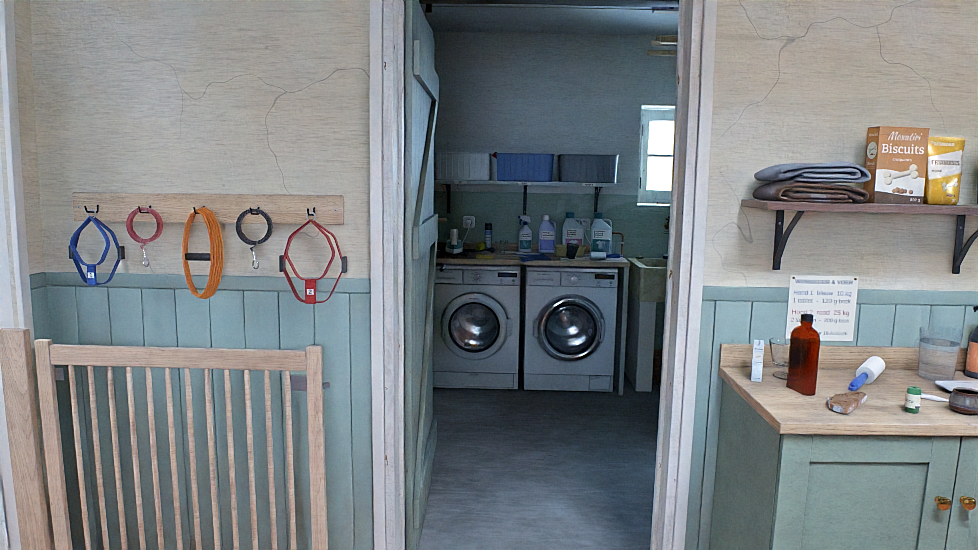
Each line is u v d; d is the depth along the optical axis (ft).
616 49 15.788
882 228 6.645
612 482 10.601
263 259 6.919
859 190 5.946
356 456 7.152
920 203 6.198
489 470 10.985
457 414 13.585
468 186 16.365
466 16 14.321
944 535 5.364
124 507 7.353
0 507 6.926
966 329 6.729
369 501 7.219
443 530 9.056
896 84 6.452
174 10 6.599
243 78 6.673
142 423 7.196
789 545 5.421
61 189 6.897
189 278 6.732
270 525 7.305
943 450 5.264
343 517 7.258
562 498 10.041
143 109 6.748
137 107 6.747
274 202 6.745
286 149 6.755
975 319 6.711
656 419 13.457
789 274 6.747
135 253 6.961
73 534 7.418
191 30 6.624
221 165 6.802
